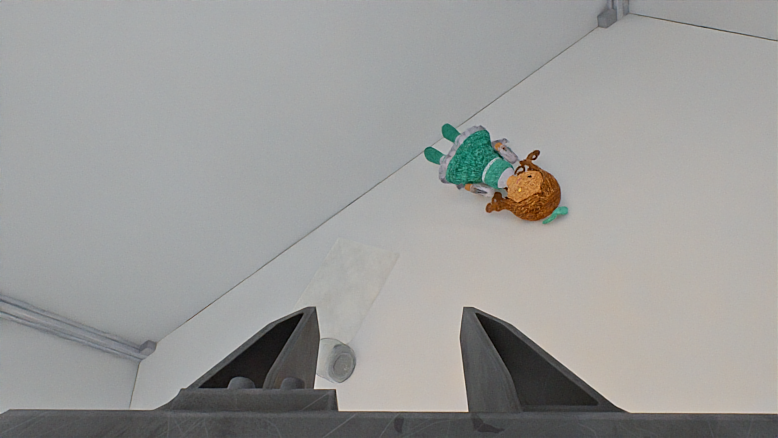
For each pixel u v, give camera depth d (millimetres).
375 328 664
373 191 912
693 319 439
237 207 832
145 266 846
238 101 698
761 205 474
